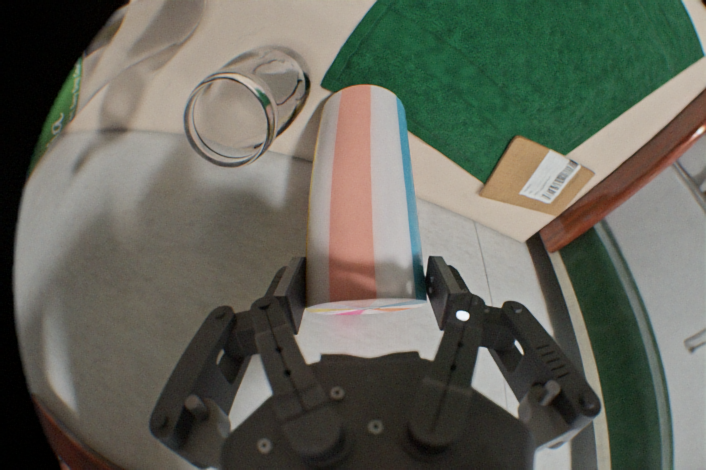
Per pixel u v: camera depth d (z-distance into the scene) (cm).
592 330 23.6
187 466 6.8
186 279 11.6
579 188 24.0
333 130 13.0
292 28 10.0
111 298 7.5
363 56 12.9
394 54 13.0
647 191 88.4
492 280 26.3
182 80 9.9
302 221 18.1
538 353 7.6
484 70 14.0
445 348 7.0
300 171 20.3
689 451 38.5
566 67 12.4
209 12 5.6
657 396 14.7
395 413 5.7
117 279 8.2
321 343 14.8
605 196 22.6
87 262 6.3
